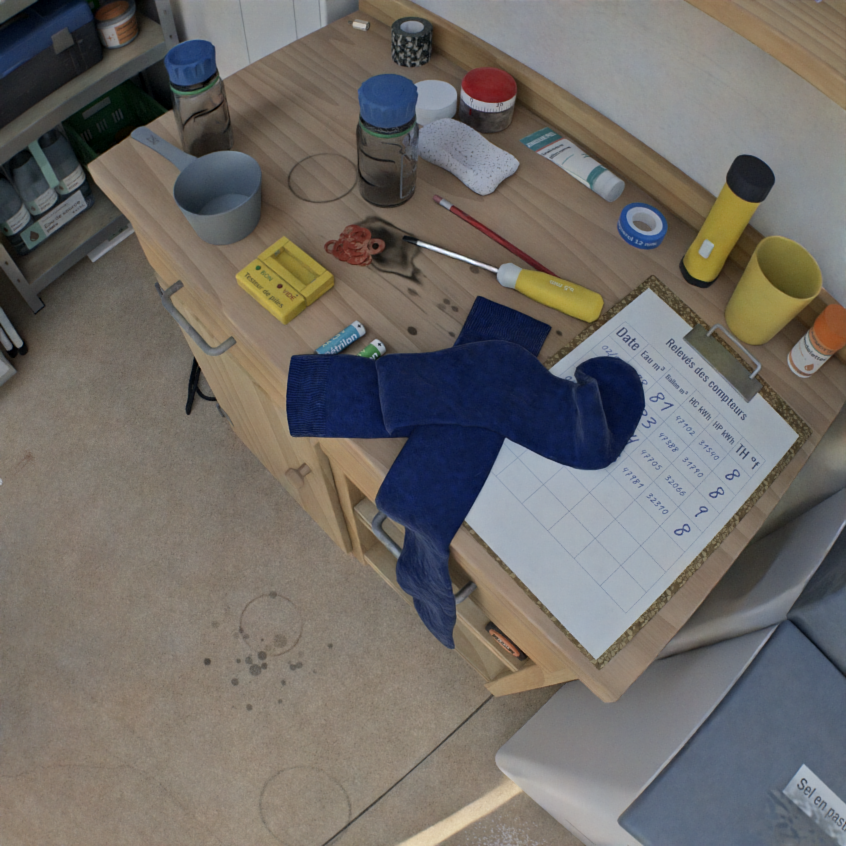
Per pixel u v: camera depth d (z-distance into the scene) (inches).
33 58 44.69
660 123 26.30
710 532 22.78
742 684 19.84
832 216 22.63
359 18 33.47
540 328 25.44
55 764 46.99
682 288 26.95
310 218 27.48
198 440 59.12
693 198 26.91
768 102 21.46
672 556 22.41
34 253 62.02
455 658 52.91
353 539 49.15
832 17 13.15
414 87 23.14
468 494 22.72
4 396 59.90
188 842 45.55
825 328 22.74
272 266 25.68
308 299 25.38
